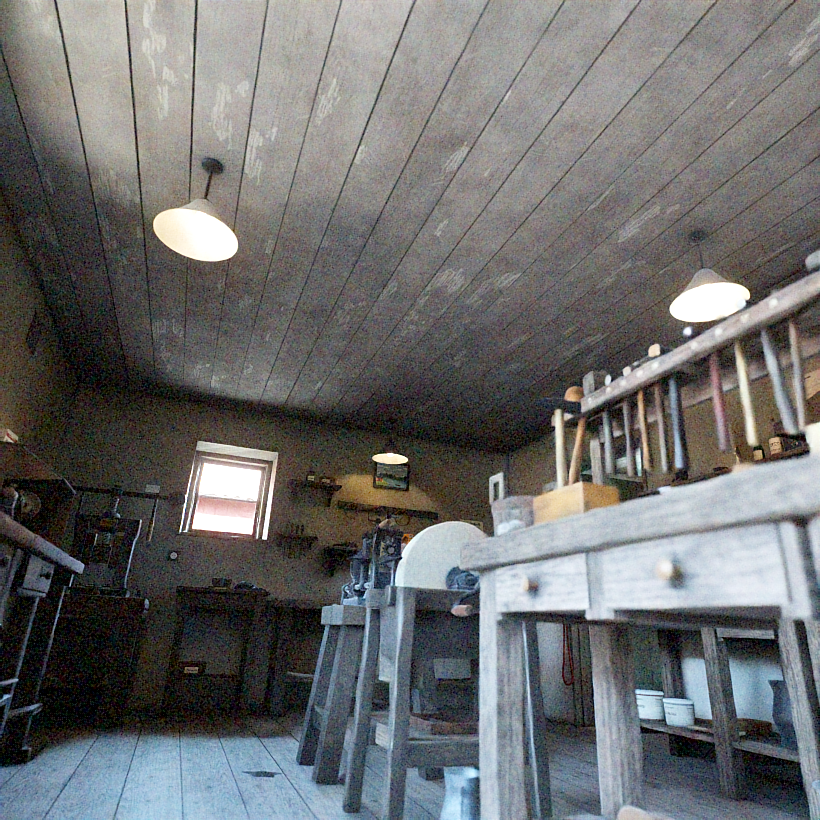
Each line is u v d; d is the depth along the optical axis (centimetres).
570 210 260.6
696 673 346.9
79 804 199.0
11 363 318.3
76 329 390.7
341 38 189.6
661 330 356.3
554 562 122.2
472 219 269.1
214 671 444.4
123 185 258.7
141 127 227.7
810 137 217.7
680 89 201.4
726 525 84.5
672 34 183.4
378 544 276.1
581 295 324.2
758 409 338.8
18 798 202.3
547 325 357.0
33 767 244.2
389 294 332.2
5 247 281.4
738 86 199.3
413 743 178.8
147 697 423.1
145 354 422.4
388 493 545.9
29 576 196.1
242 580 473.2
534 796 184.7
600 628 157.5
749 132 216.8
